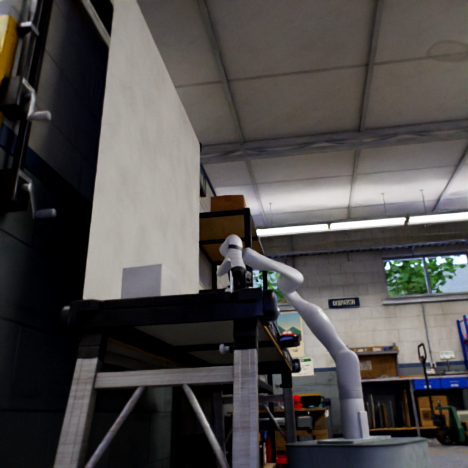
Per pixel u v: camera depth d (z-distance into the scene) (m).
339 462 1.584
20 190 1.224
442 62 4.801
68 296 1.546
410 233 9.009
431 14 4.213
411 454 1.618
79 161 1.704
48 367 1.394
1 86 1.271
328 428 7.517
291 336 1.472
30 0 1.468
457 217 7.353
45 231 1.441
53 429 1.391
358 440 1.662
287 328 8.594
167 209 2.020
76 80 1.736
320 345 8.421
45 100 1.506
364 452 1.550
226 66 4.734
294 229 7.650
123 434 1.881
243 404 0.931
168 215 2.028
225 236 3.351
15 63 1.359
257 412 0.927
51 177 1.502
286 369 2.306
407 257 8.968
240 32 4.324
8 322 1.228
